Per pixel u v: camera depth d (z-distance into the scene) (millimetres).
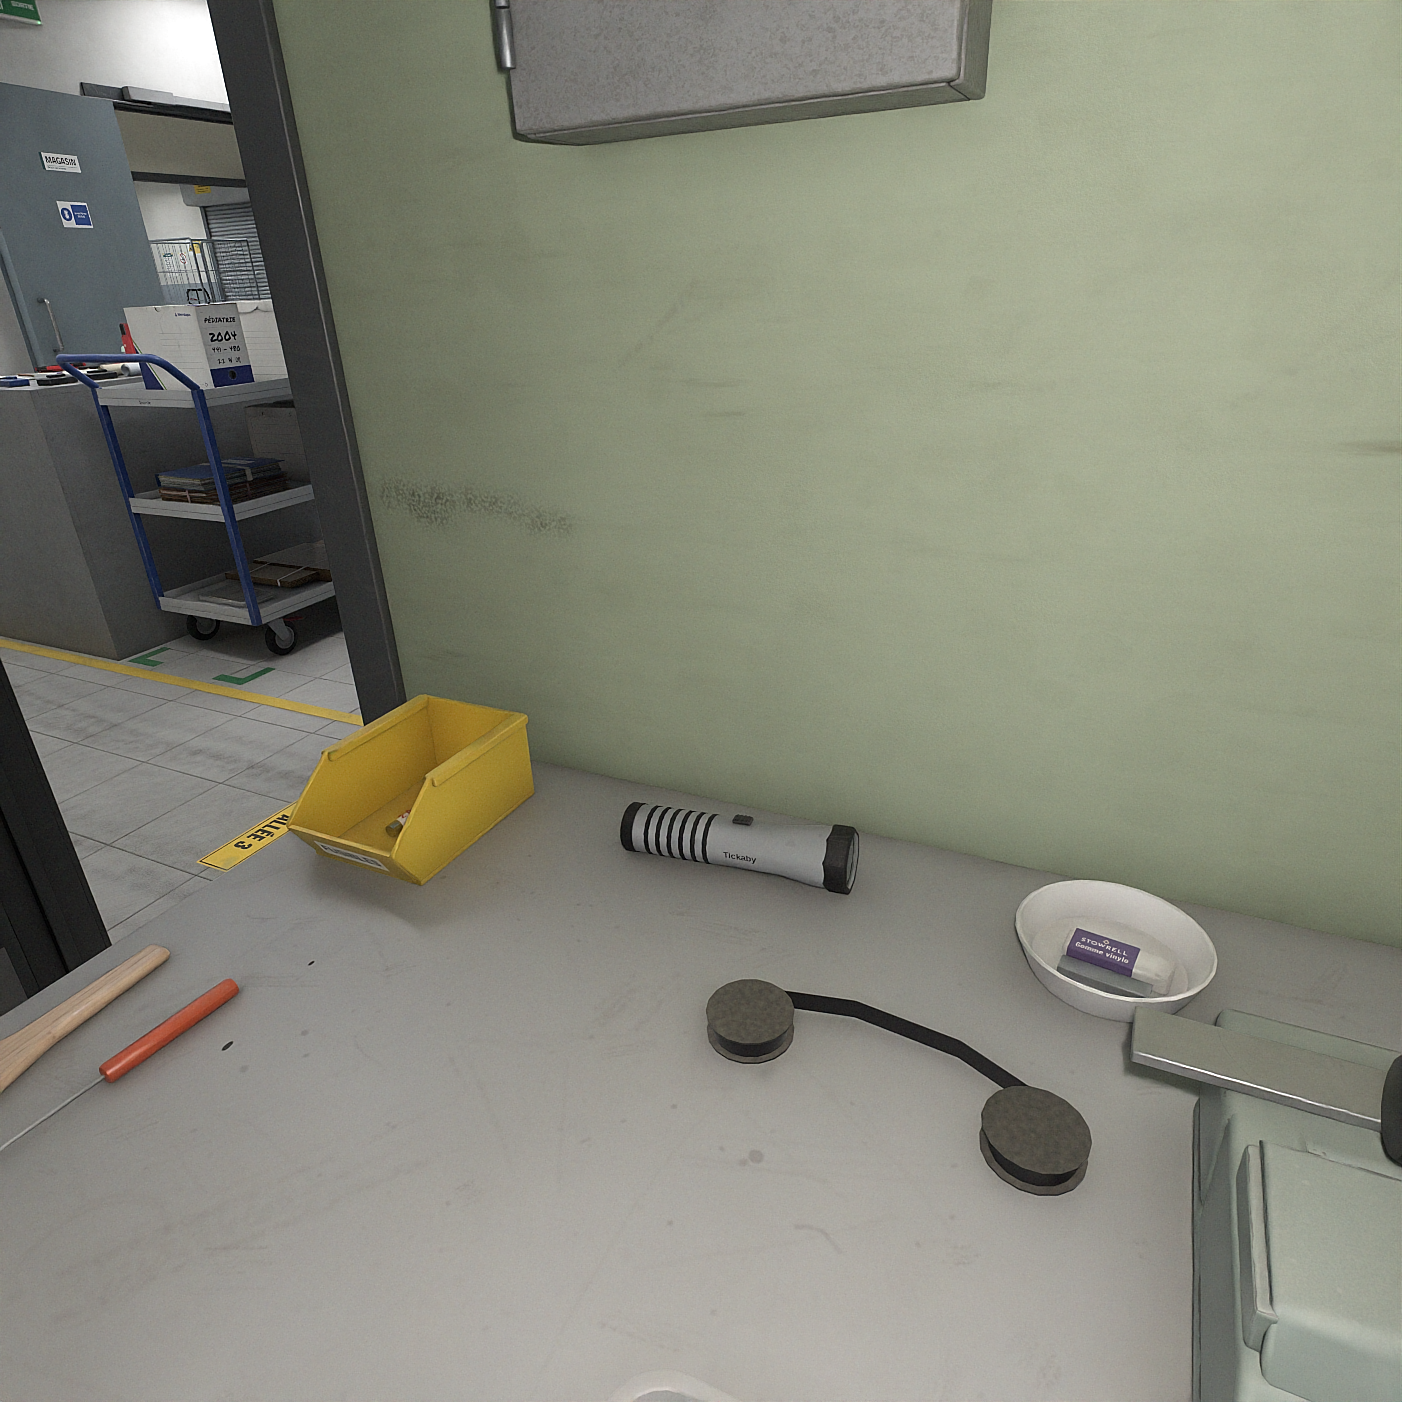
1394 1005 519
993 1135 435
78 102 4411
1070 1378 353
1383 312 455
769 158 552
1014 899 619
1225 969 550
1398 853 550
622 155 590
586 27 501
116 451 2985
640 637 734
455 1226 421
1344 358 469
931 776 668
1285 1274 277
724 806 741
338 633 3355
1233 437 504
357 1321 384
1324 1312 267
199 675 3040
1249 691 551
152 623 3278
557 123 529
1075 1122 440
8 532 3175
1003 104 490
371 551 817
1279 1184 303
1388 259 447
